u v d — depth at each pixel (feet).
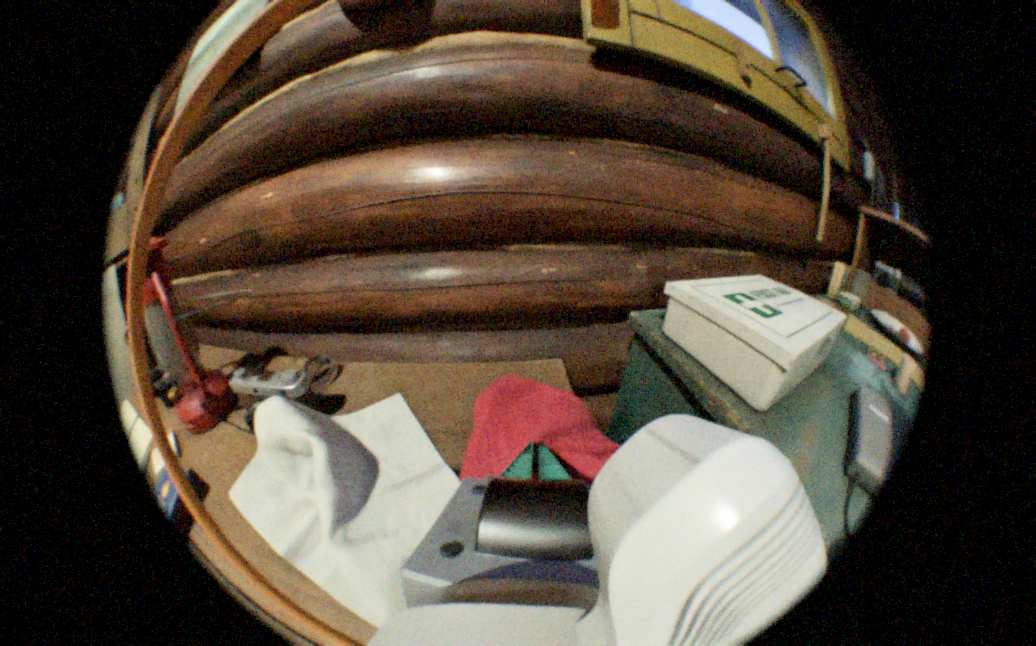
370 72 0.733
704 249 1.279
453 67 0.766
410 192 0.947
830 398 0.386
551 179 0.972
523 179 0.964
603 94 0.858
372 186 0.927
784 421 0.399
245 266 1.125
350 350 1.306
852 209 1.121
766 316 0.539
